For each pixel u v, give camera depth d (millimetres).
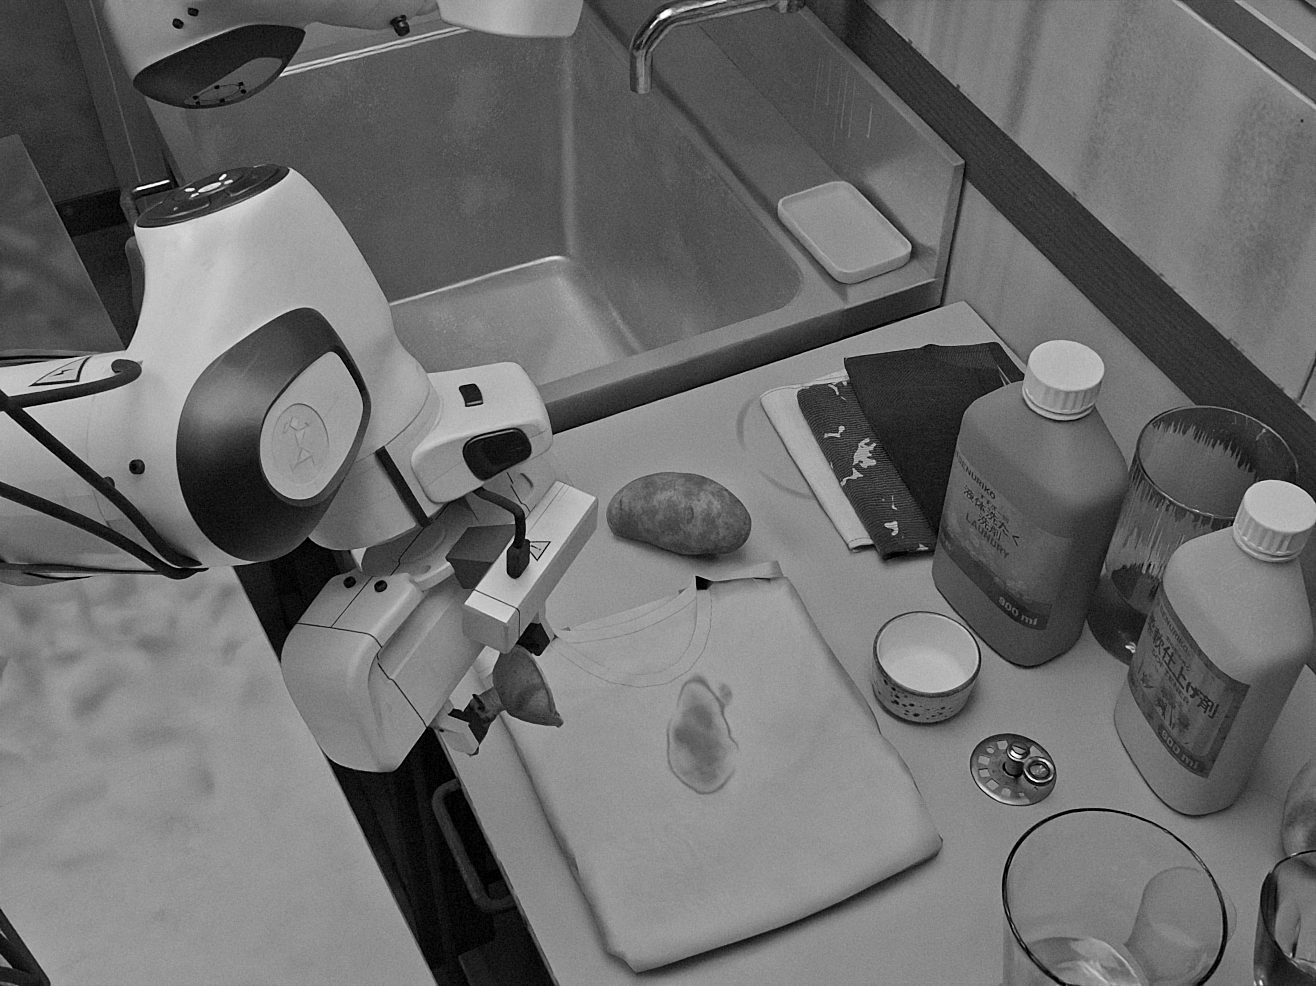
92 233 2691
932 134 1327
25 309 1330
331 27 1712
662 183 1600
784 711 1073
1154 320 1155
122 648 1100
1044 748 1071
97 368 679
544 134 1772
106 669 1088
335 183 1697
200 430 638
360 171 1701
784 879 991
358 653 764
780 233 1426
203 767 1037
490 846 1024
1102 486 997
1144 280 1150
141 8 982
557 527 794
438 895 1590
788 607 1128
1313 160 972
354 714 771
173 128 1523
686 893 976
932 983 960
